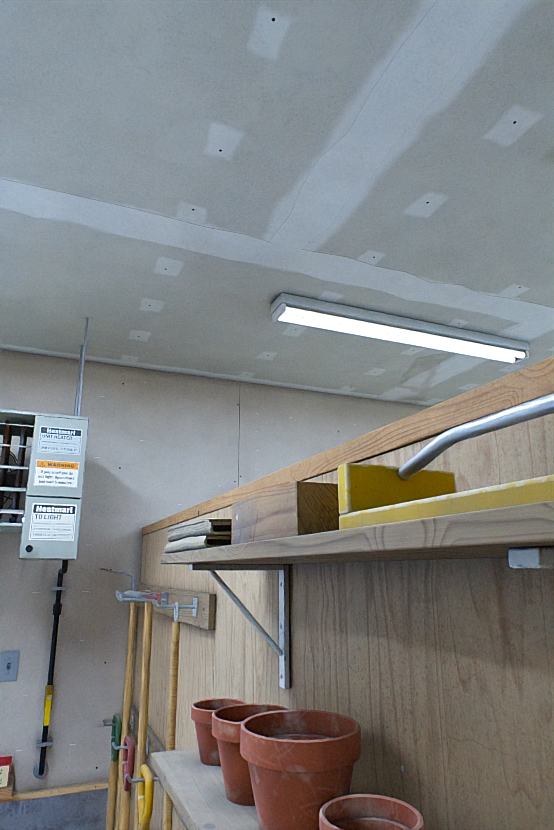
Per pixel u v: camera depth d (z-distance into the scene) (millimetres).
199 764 939
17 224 1650
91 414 2661
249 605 1228
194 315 2236
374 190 1503
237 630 1283
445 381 3015
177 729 1684
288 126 1287
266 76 1157
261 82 1171
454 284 1996
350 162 1399
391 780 703
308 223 1644
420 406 3446
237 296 2082
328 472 950
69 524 2001
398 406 3380
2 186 1485
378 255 1812
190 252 1795
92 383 2700
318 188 1494
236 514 757
